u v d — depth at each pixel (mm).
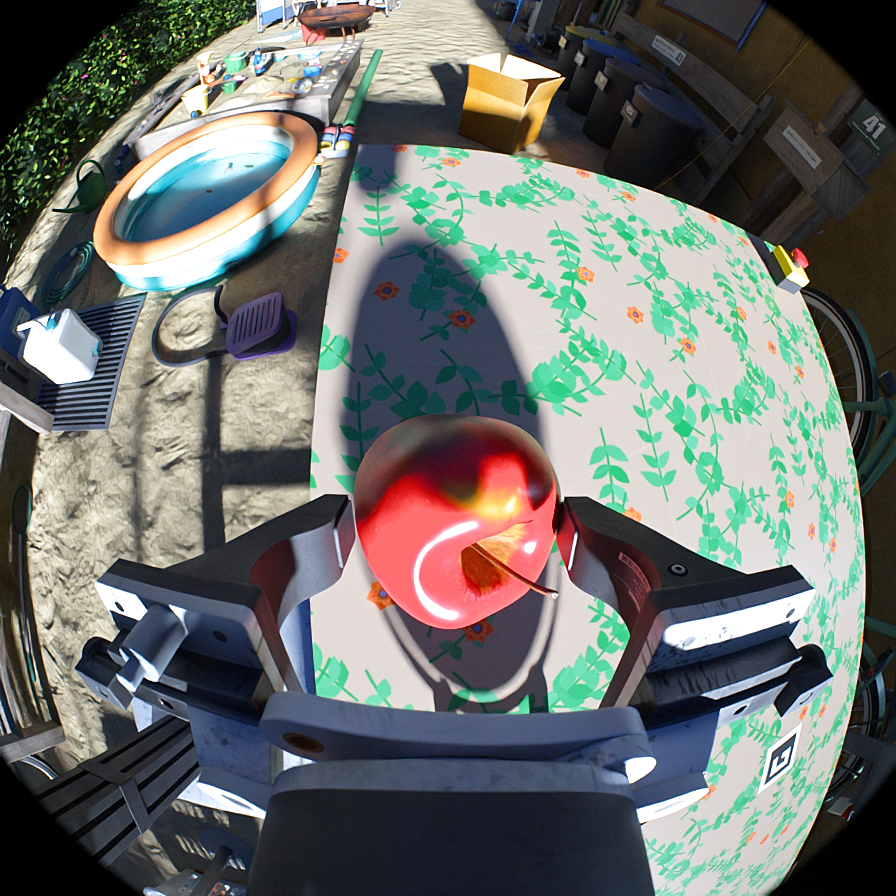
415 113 1618
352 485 325
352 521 132
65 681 681
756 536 371
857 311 881
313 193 1269
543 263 424
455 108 1686
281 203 1102
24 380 901
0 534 746
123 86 1203
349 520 128
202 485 982
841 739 299
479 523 106
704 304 458
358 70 1782
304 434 1069
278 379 1103
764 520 379
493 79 1183
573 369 388
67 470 899
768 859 213
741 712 54
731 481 385
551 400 374
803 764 285
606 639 318
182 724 322
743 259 525
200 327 1112
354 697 276
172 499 955
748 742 296
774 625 58
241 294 1166
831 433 452
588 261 438
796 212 856
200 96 1146
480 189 450
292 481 1031
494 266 411
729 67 1008
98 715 684
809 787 268
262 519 988
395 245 402
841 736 301
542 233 440
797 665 56
